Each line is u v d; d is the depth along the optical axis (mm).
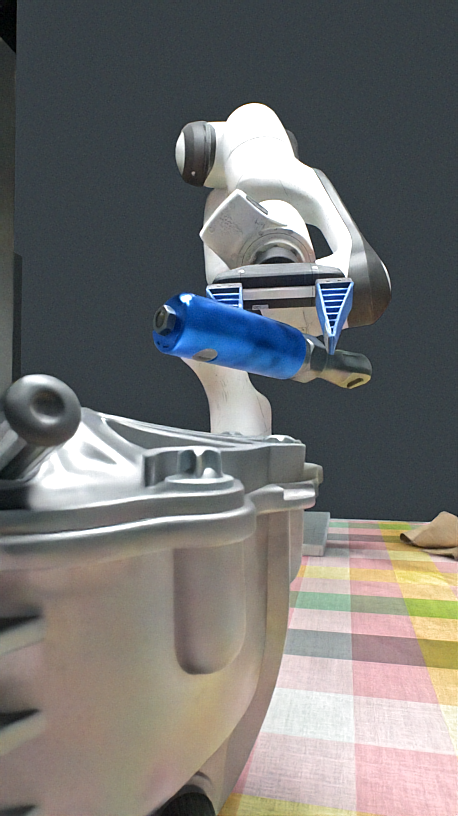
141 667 155
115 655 150
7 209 2571
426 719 342
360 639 472
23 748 140
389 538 897
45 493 173
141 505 155
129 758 153
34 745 141
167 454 185
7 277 2563
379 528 986
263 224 555
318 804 266
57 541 139
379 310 658
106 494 162
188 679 168
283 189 740
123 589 152
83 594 147
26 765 140
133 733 153
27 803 140
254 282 514
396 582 644
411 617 525
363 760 301
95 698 147
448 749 310
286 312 661
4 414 143
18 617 141
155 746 159
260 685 223
